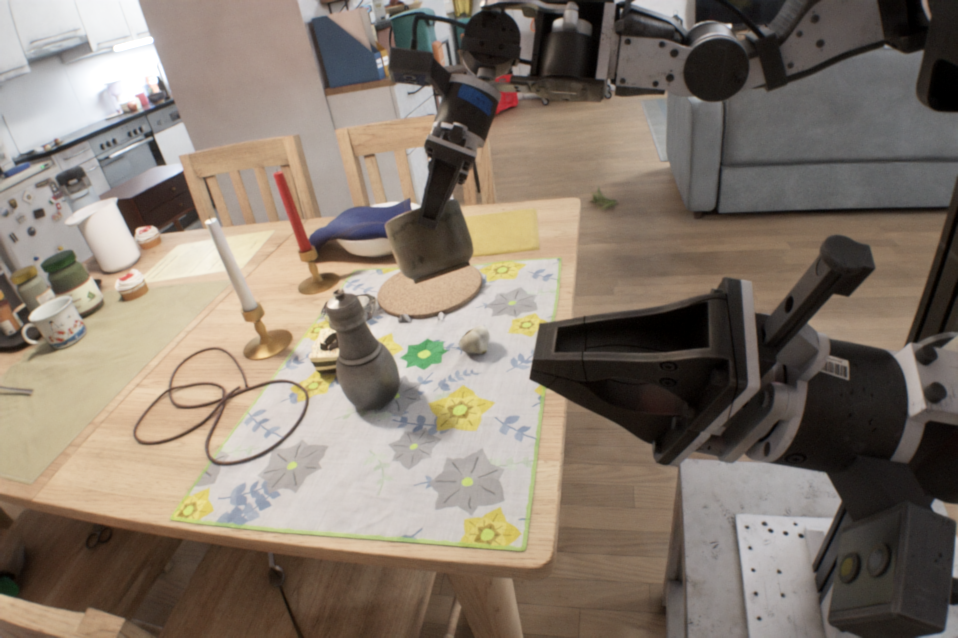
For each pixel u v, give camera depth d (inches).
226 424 27.57
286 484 23.34
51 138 126.16
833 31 15.68
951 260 14.46
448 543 19.68
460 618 45.56
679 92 18.12
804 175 92.47
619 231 104.47
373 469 23.35
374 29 100.78
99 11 124.48
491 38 19.29
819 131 87.33
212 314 38.50
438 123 18.00
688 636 24.73
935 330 15.44
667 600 38.95
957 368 6.98
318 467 23.94
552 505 20.45
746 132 90.39
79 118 134.37
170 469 25.23
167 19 85.06
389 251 41.04
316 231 41.03
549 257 37.73
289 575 31.79
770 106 86.96
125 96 149.76
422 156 100.55
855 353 7.52
